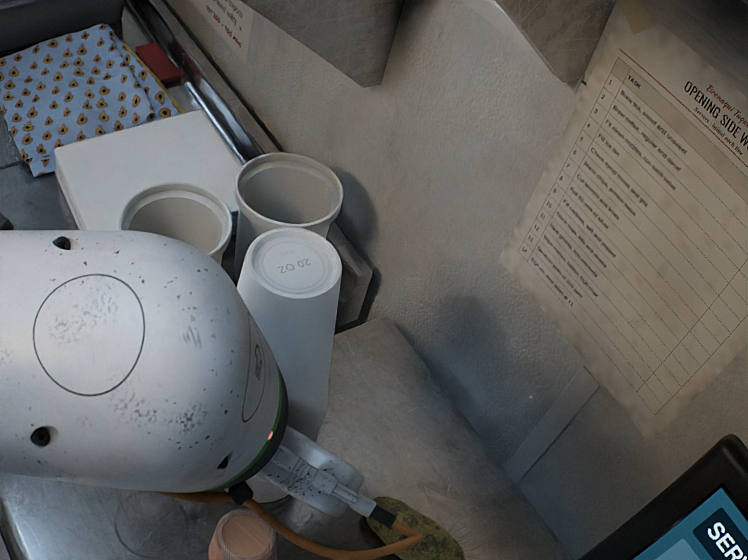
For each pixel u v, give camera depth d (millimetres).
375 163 773
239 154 944
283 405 386
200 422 237
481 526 650
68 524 558
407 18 652
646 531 387
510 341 676
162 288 236
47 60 965
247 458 324
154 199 692
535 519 666
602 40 482
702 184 448
